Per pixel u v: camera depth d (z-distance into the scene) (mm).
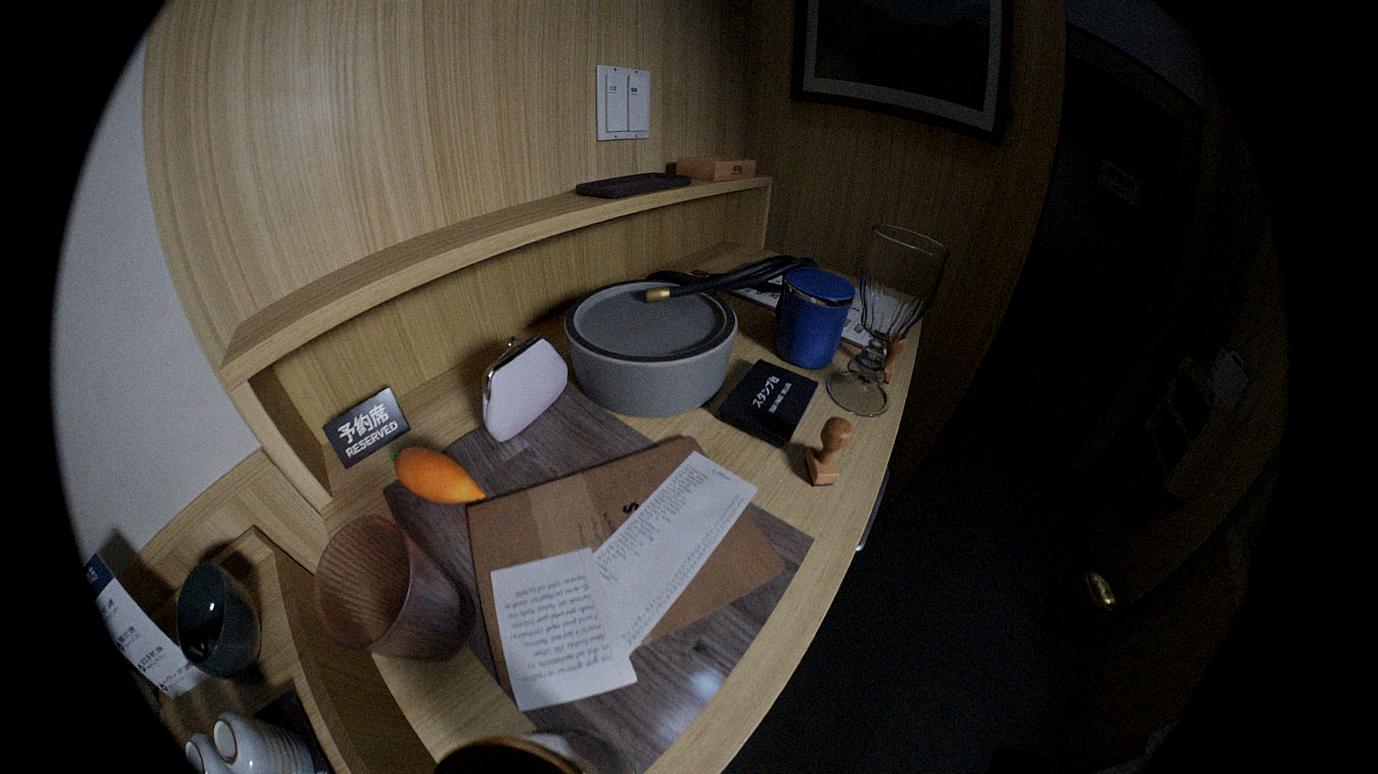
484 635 177
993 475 1320
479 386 387
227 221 146
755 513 267
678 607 204
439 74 263
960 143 480
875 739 570
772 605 206
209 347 160
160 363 104
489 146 358
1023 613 750
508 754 72
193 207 105
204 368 158
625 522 255
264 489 239
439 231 334
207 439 167
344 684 193
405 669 145
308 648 182
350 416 275
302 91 156
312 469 223
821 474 280
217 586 131
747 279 407
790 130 699
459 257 283
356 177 250
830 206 735
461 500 232
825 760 551
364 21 163
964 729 494
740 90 680
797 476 300
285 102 147
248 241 174
